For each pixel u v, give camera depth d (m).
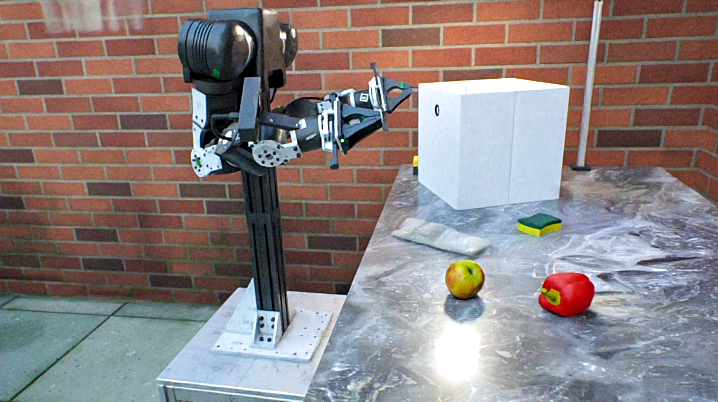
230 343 1.281
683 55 1.781
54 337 2.251
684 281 1.025
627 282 1.030
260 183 1.180
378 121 0.858
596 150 1.933
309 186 2.178
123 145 2.263
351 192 2.155
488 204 1.485
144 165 2.279
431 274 1.094
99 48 2.134
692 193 1.534
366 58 1.964
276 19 1.104
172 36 2.064
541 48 1.849
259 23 1.030
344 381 0.771
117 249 2.452
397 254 1.197
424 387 0.751
